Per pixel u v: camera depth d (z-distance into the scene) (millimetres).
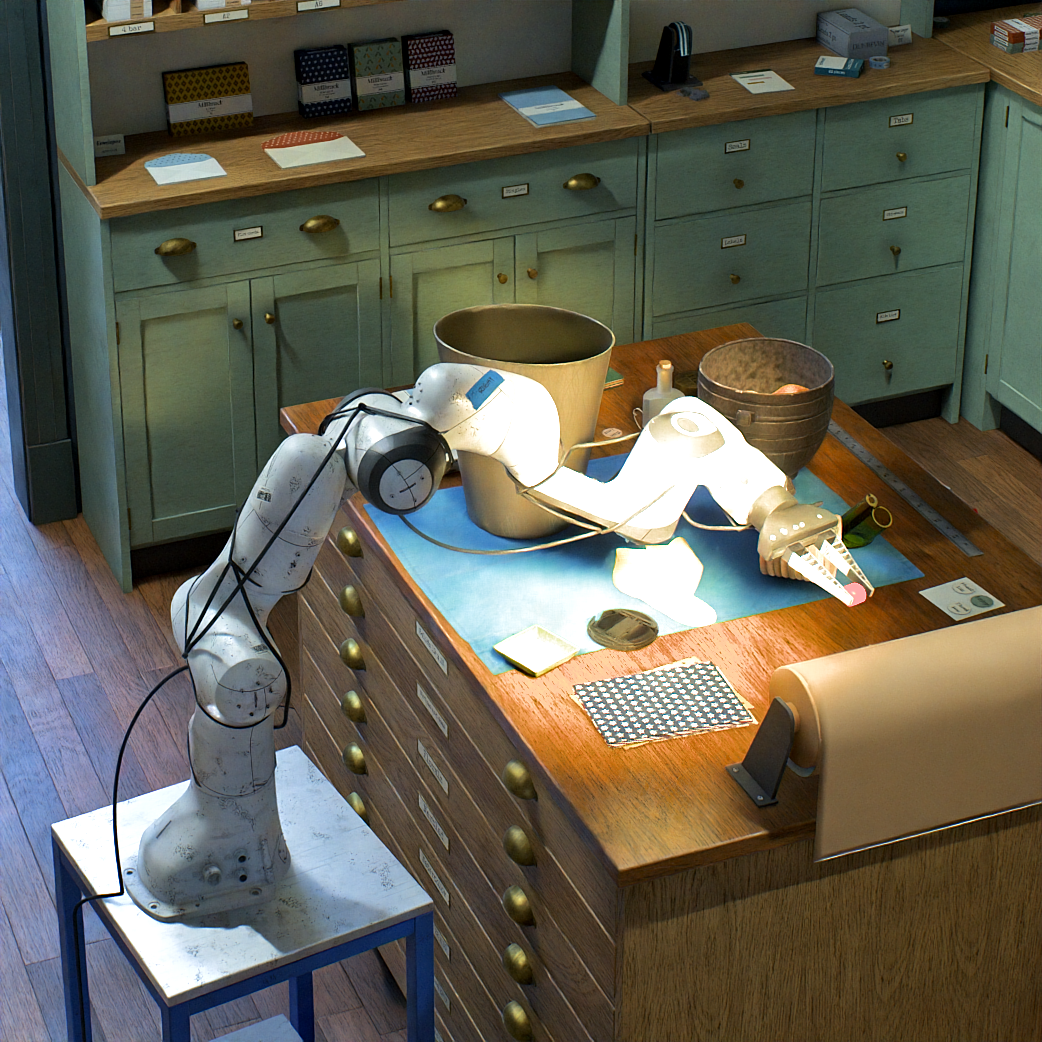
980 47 5766
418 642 3627
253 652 3083
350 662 3911
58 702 4949
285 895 3244
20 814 4612
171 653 5106
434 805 3670
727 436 3286
